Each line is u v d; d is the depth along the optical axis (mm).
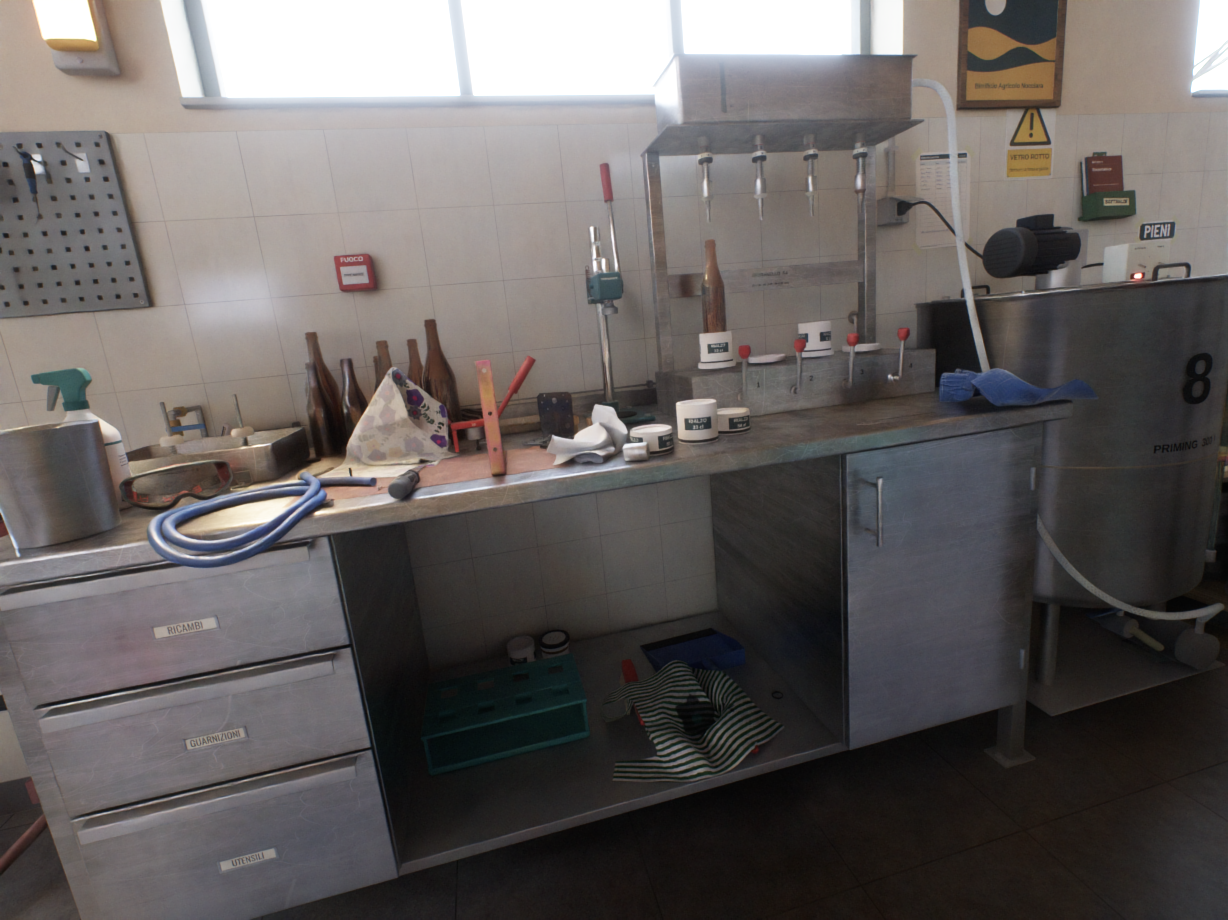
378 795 1005
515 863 1250
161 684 891
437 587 1700
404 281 1531
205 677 903
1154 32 1932
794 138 1401
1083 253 1523
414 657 1495
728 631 1762
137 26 1307
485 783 1249
